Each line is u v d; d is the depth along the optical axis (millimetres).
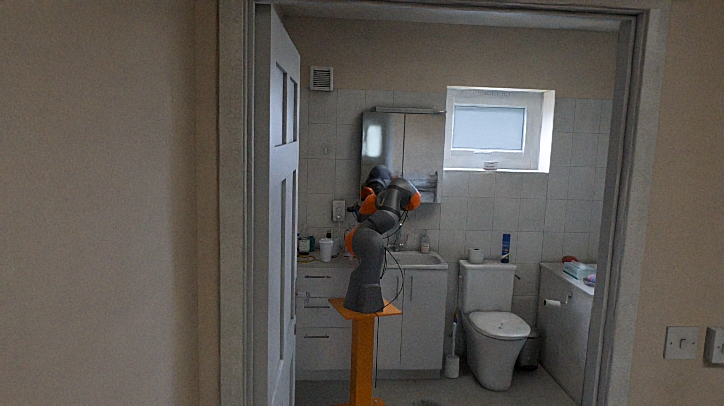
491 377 3566
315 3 1215
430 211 3925
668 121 1280
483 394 3531
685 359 1377
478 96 4057
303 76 3725
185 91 1101
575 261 3732
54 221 570
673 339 1356
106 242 711
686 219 1320
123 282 777
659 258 1330
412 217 3921
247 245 1276
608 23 3554
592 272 3590
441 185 3746
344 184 3849
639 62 1254
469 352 3889
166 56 963
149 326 901
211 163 1215
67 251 601
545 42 3815
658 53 1240
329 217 3876
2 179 475
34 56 523
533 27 3775
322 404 3333
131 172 799
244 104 1201
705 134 1292
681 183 1306
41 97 538
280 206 1724
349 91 3755
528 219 3990
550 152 3928
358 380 3037
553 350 3797
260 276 1366
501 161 4143
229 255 1234
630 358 1349
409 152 3695
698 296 1353
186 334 1157
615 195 1327
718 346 1340
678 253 1332
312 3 1216
